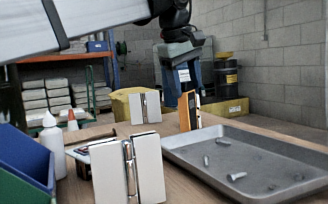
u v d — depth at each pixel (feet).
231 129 2.125
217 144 2.039
